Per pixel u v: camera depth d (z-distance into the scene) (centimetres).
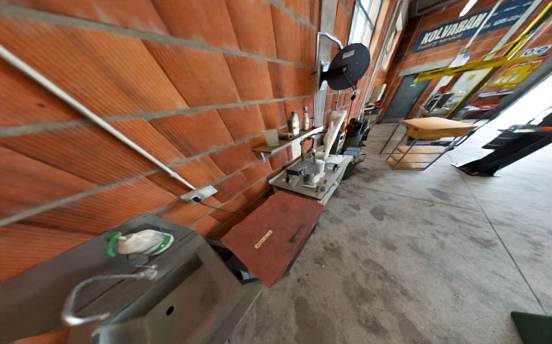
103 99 35.8
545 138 135.3
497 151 169.6
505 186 157.5
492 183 164.9
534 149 145.3
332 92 152.8
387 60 362.8
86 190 40.4
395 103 480.7
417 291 90.6
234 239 71.7
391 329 78.2
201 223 81.6
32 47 26.8
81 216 41.7
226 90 59.8
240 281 55.5
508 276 89.8
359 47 90.6
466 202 146.8
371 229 137.0
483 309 79.1
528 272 89.9
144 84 40.3
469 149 247.7
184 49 43.8
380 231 133.5
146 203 54.1
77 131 34.8
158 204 57.8
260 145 93.9
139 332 56.7
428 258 106.4
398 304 86.7
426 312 81.7
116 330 52.6
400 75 414.8
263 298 101.2
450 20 308.1
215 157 69.9
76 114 33.6
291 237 67.0
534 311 75.5
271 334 84.3
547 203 130.4
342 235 136.5
